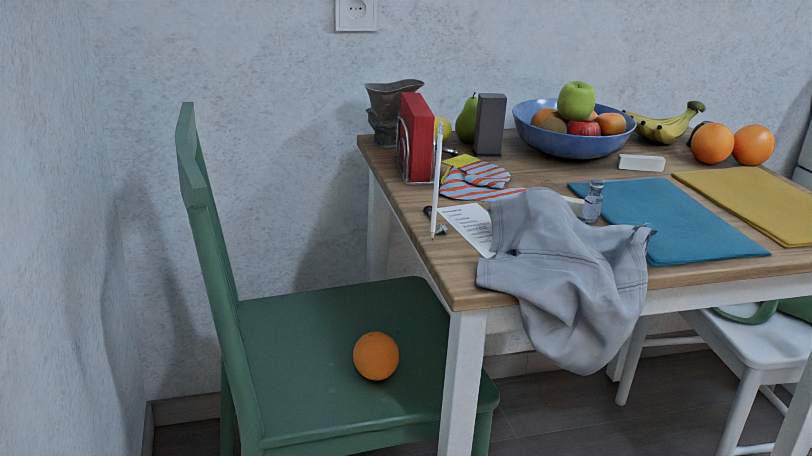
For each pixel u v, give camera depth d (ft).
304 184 4.986
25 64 2.699
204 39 4.362
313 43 4.551
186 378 5.468
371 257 5.042
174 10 4.241
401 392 3.841
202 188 2.839
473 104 4.611
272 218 5.040
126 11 4.173
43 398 2.600
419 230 3.544
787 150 6.039
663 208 3.912
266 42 4.469
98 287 3.841
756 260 3.438
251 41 4.442
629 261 3.194
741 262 3.412
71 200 3.327
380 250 5.035
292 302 4.588
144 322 5.148
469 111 4.623
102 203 4.166
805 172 5.964
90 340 3.523
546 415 5.900
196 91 4.492
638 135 5.100
